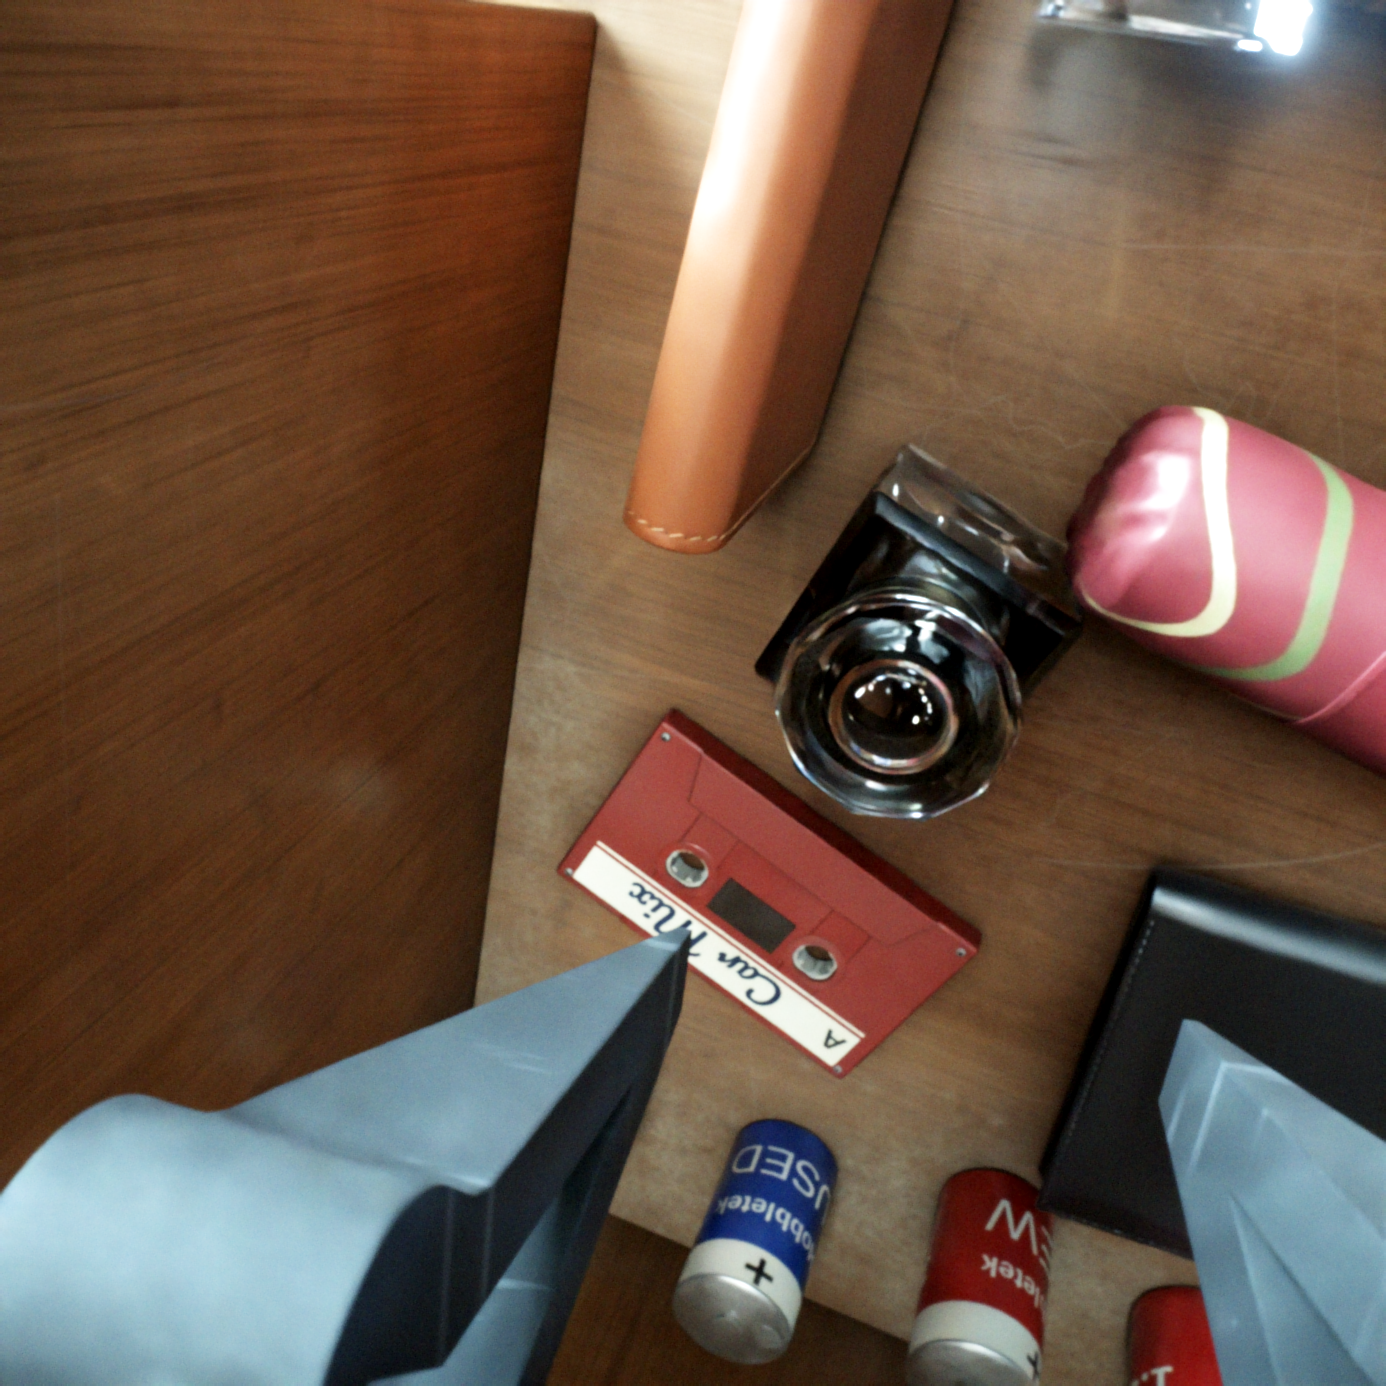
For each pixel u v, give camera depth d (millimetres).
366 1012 308
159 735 190
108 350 154
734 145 178
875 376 268
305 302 190
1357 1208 90
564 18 240
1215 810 286
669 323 197
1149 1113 306
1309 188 228
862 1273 391
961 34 235
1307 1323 101
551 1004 105
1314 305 235
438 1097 87
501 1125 84
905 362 265
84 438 155
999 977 325
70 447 153
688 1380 373
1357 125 221
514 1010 103
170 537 177
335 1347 58
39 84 132
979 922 320
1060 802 298
